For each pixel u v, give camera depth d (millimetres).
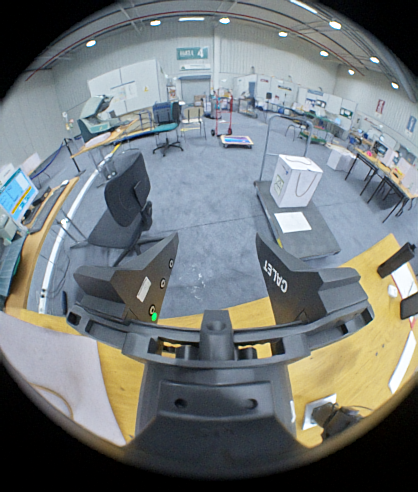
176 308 970
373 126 6919
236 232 1395
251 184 1875
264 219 1499
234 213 1544
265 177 2000
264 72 8248
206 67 7539
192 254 1250
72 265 1104
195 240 1337
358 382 129
